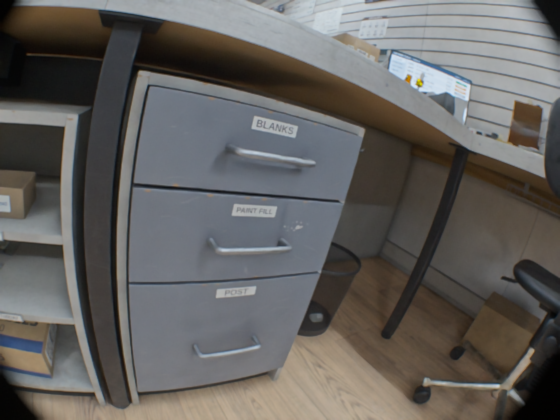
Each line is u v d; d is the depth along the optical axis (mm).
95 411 419
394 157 1559
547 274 557
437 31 1440
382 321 1099
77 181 368
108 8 231
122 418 437
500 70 1107
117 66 285
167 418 488
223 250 403
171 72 853
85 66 697
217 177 399
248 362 584
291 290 558
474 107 1283
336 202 539
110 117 303
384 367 817
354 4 2080
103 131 305
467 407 601
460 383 598
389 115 729
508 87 1080
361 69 433
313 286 588
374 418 594
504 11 992
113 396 439
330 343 915
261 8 320
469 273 1271
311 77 519
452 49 1365
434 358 874
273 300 543
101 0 222
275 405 614
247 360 579
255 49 388
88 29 334
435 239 862
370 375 774
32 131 455
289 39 356
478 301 1192
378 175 1536
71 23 289
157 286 407
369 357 864
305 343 894
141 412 476
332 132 471
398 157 1579
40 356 358
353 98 637
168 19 273
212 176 394
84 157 434
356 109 845
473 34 1218
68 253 333
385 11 1799
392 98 492
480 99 1244
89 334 451
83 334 379
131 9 246
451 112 655
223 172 401
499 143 654
